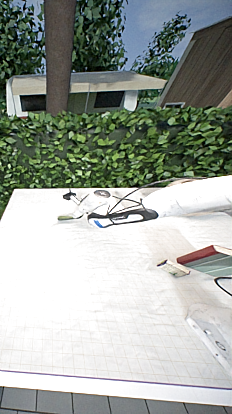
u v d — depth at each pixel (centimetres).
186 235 78.5
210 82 170.0
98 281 60.1
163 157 119.6
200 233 79.3
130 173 127.9
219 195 27.8
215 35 165.1
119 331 46.7
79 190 124.5
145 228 84.1
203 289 55.9
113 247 73.9
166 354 42.0
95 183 143.8
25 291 58.0
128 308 51.8
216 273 57.7
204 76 176.7
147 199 40.0
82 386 38.0
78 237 80.4
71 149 115.2
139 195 113.9
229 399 35.5
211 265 55.9
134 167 121.5
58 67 164.3
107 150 116.6
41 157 125.1
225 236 76.9
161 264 61.7
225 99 156.8
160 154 117.4
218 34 162.1
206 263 56.4
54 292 57.2
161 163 121.8
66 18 136.7
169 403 71.5
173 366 40.1
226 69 154.3
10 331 47.8
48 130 98.4
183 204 33.0
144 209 38.5
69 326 48.2
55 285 59.4
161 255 69.0
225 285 56.8
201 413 68.9
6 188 161.4
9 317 51.0
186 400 35.6
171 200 34.8
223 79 156.9
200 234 78.7
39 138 107.0
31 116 124.5
